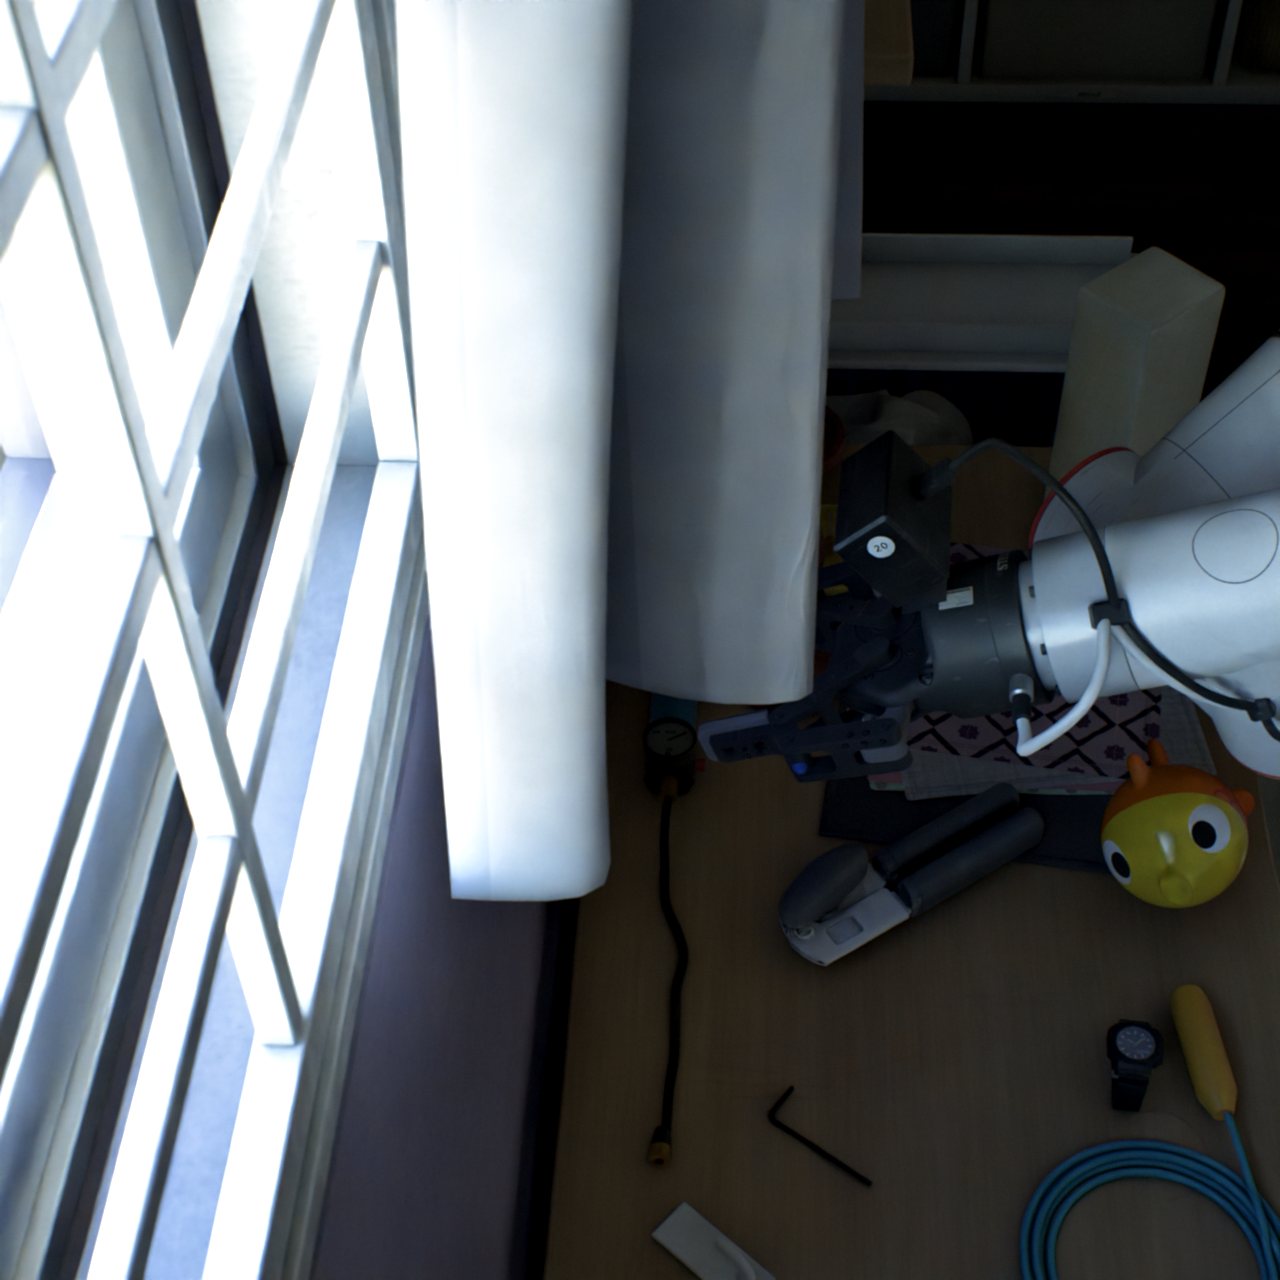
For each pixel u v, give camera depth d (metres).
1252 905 1.296
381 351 0.778
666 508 0.697
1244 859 1.257
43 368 0.819
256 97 0.730
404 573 0.788
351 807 0.698
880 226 2.680
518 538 0.583
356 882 0.709
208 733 0.523
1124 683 0.941
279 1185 0.602
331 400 0.679
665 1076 1.223
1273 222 2.663
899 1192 1.167
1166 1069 1.217
